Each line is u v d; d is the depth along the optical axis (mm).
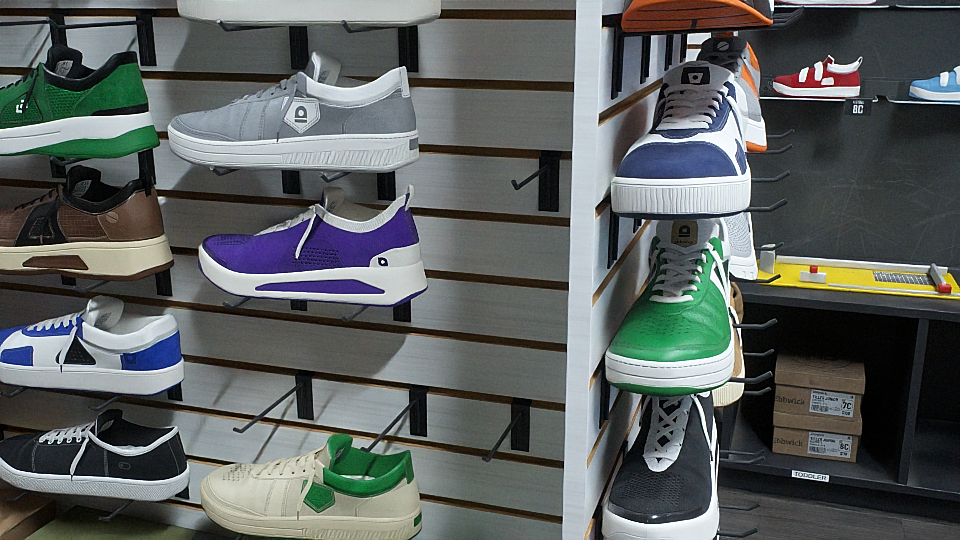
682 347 801
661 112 886
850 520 1916
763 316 2251
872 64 2056
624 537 843
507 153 1114
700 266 906
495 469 1215
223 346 1297
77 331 1223
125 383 1216
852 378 1936
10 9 1279
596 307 836
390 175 1151
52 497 1472
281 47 1155
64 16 1241
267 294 1107
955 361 2140
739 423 2168
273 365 1280
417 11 984
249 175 1215
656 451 913
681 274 898
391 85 1012
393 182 1153
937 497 1879
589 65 759
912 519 1920
